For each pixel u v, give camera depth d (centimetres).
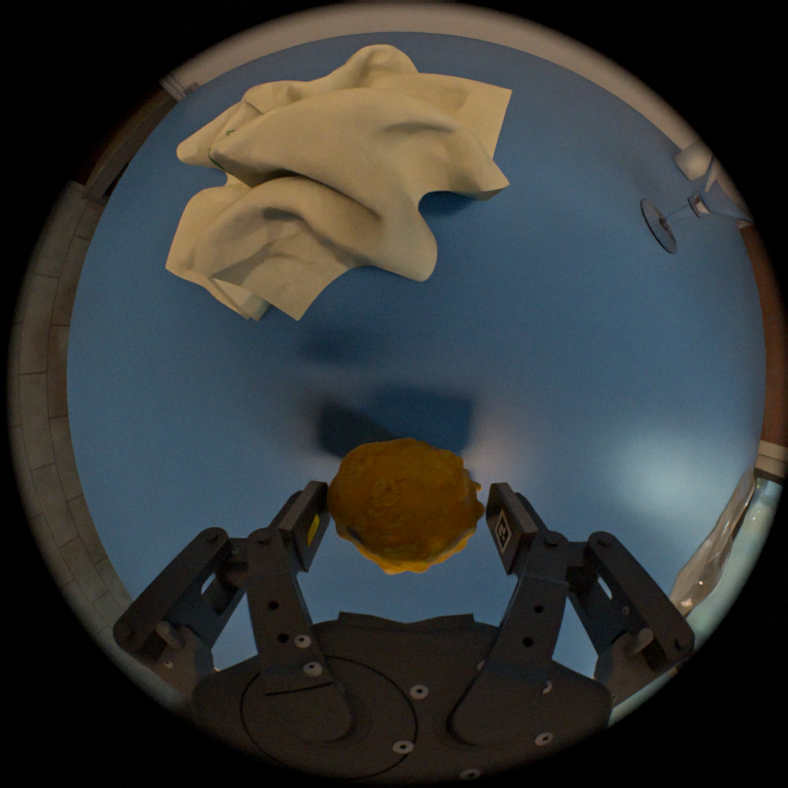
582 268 13.4
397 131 5.1
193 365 14.6
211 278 10.5
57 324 28.2
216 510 15.5
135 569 17.8
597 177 12.4
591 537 5.7
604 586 15.5
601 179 12.4
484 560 15.2
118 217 13.4
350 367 14.4
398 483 8.2
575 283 13.5
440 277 13.8
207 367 14.6
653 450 14.3
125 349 14.7
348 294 14.0
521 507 8.1
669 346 13.5
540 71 10.0
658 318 13.4
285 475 15.0
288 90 7.0
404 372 14.3
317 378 14.5
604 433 14.3
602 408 14.1
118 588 43.4
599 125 11.2
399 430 14.6
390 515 7.7
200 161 9.0
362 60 6.3
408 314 14.0
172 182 13.2
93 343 14.9
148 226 13.6
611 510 14.7
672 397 13.8
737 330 12.3
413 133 5.3
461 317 14.0
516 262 13.6
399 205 6.5
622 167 11.9
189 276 13.3
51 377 28.5
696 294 12.7
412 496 8.1
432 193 13.3
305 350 14.3
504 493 9.2
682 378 13.6
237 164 5.5
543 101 11.4
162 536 16.3
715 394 13.5
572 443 14.4
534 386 14.2
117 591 41.4
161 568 17.0
